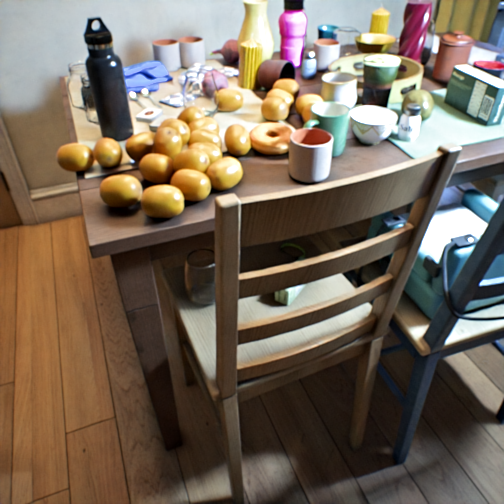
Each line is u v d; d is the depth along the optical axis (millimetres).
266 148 914
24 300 1646
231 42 1405
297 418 1272
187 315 982
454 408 1296
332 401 1315
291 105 1089
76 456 1187
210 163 858
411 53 1290
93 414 1283
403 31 1268
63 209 2034
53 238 1945
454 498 1102
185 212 769
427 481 1135
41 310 1607
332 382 1366
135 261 780
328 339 862
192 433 1237
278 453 1192
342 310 797
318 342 856
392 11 2109
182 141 882
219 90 1096
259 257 1139
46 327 1543
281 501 1098
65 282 1723
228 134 909
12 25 1579
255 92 1239
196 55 1363
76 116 1097
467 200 1142
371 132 934
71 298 1654
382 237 707
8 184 1889
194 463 1172
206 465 1168
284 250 1161
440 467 1162
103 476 1146
